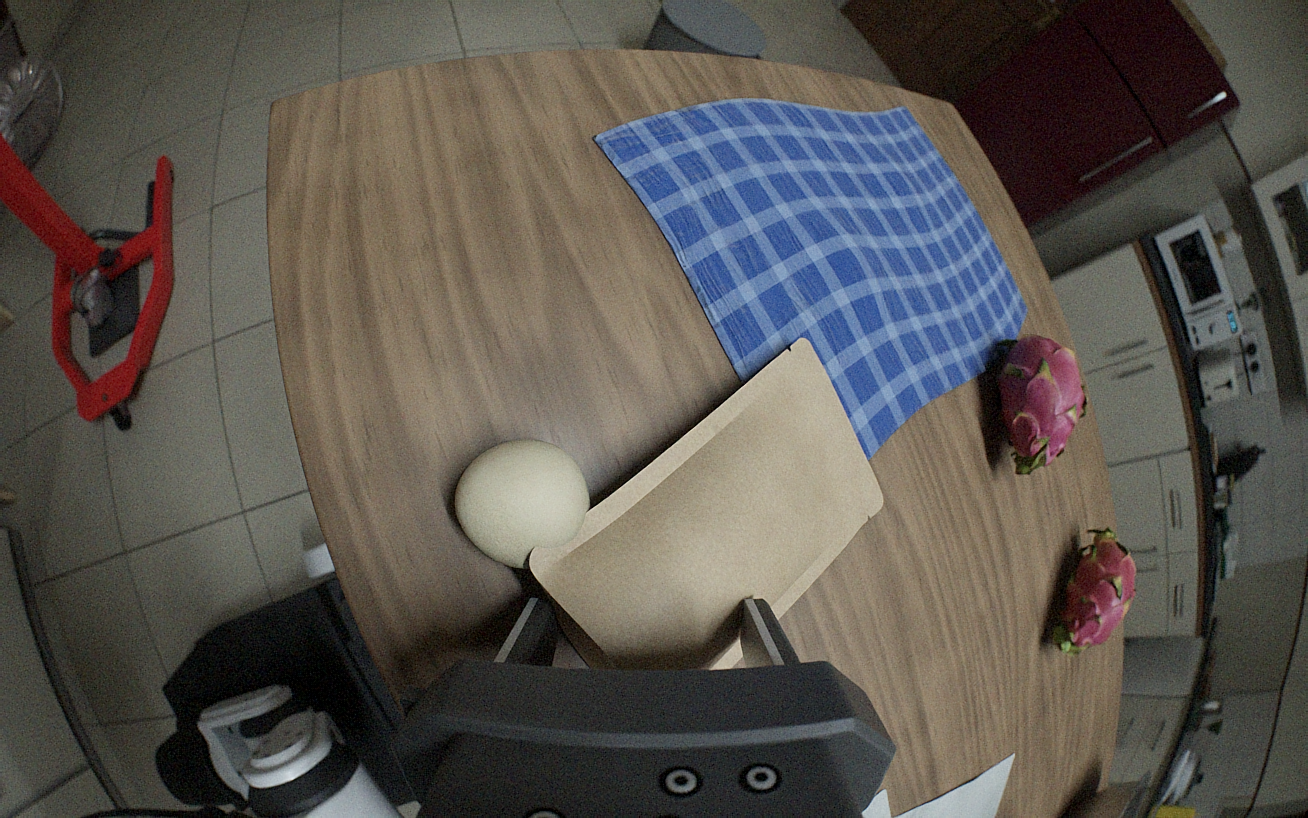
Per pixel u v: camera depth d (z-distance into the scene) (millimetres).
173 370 758
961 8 1531
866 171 325
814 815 59
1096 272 1213
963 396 306
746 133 288
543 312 214
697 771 73
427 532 177
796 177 293
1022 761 265
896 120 373
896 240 316
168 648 608
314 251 183
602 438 210
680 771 73
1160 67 589
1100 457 399
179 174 819
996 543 289
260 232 896
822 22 2007
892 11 1876
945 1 1576
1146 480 1160
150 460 695
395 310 192
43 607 425
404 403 185
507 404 200
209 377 794
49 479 530
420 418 186
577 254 227
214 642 559
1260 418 804
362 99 206
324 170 191
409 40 1150
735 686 96
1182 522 998
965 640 260
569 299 220
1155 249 1000
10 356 485
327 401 174
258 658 588
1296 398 590
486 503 153
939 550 265
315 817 231
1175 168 959
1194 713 708
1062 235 1628
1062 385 255
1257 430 824
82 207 656
